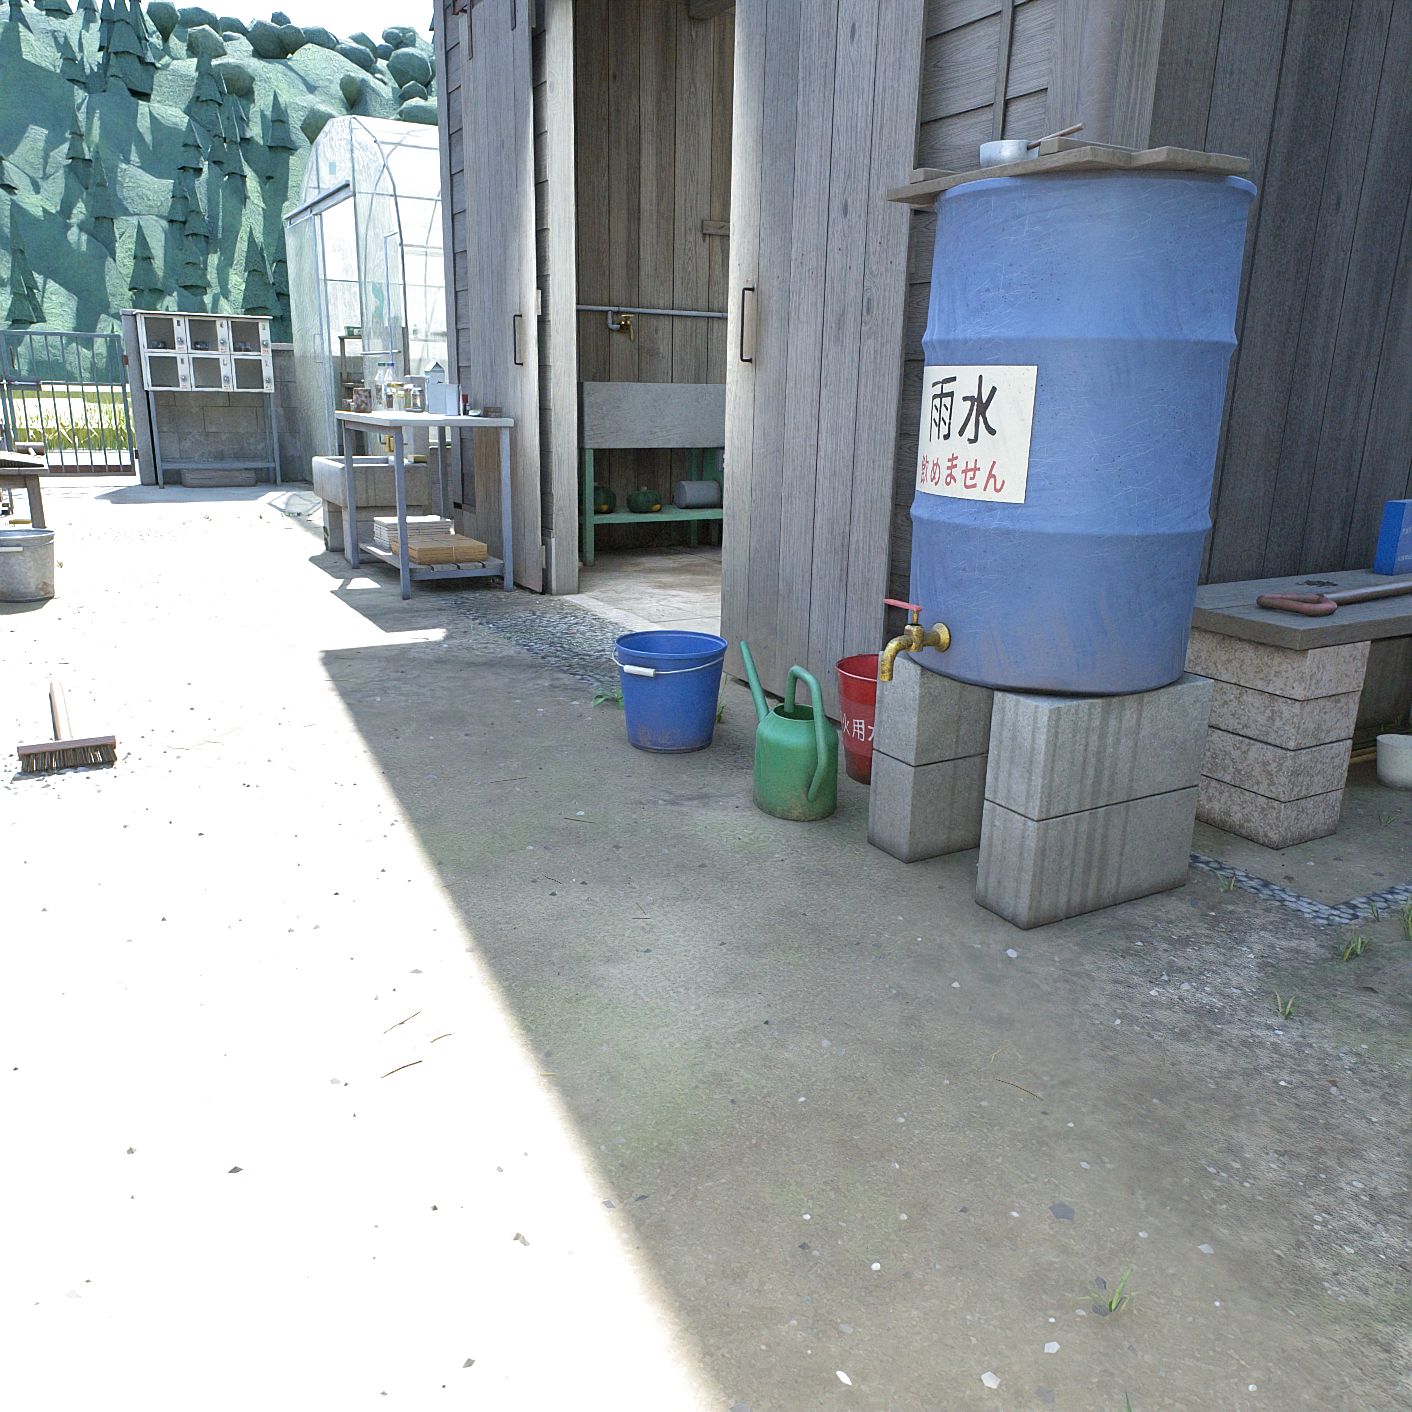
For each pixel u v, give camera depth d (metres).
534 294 4.330
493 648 3.750
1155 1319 1.087
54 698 2.961
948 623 1.872
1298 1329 1.080
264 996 1.617
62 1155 1.284
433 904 1.910
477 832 2.217
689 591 4.859
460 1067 1.459
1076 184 1.611
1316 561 2.767
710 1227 1.191
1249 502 2.586
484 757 2.660
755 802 2.384
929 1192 1.249
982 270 1.717
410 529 5.054
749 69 2.933
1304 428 2.620
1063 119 2.174
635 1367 1.021
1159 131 2.187
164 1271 1.121
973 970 1.728
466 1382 1.003
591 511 5.415
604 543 6.015
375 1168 1.270
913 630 1.845
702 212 5.837
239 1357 1.025
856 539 2.768
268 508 7.586
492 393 4.835
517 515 4.745
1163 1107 1.407
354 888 1.964
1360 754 2.789
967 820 2.158
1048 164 1.585
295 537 6.245
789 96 2.798
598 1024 1.562
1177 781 1.956
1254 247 2.398
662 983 1.672
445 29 5.028
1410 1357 1.053
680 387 5.475
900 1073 1.465
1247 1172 1.295
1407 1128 1.380
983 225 1.706
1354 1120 1.392
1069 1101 1.415
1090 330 1.648
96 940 1.768
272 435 9.423
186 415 9.079
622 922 1.859
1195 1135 1.356
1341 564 2.820
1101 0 1.856
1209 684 1.934
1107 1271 1.144
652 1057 1.488
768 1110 1.384
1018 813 1.843
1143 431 1.689
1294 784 2.178
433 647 3.746
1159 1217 1.220
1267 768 2.198
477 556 4.757
